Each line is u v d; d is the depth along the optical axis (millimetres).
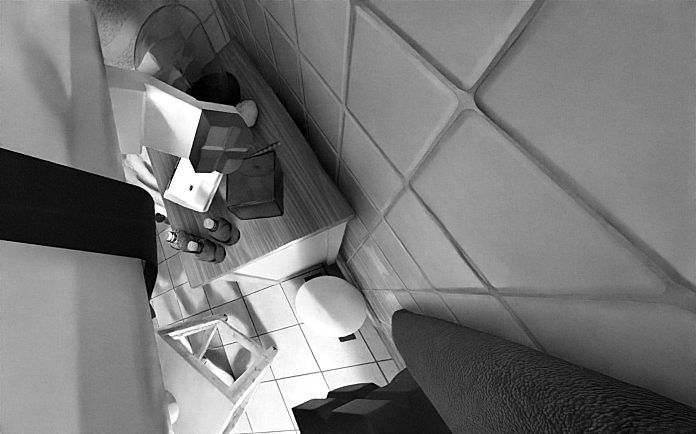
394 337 292
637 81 65
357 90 200
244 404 989
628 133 72
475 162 127
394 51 141
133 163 844
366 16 148
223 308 1250
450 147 138
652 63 62
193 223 478
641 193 75
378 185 257
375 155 229
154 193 998
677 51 58
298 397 999
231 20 555
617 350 107
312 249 583
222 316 1179
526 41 83
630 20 61
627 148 73
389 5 128
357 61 180
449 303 241
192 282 459
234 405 558
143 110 69
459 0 96
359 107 211
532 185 105
